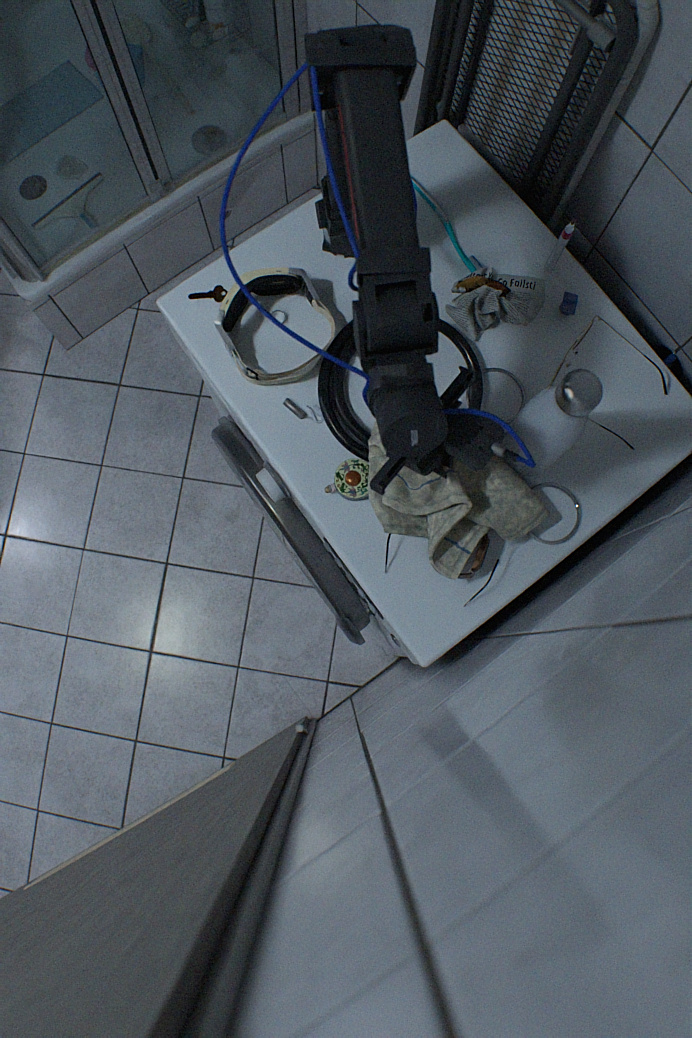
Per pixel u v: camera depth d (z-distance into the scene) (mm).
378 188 649
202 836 735
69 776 1691
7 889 1631
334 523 967
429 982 225
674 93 804
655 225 988
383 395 709
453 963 224
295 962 319
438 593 949
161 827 1101
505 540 937
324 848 500
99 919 578
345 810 575
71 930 598
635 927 175
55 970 462
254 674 1746
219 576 1795
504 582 952
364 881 371
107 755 1703
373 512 971
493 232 1057
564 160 975
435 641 936
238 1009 303
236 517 1825
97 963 419
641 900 186
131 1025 272
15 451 1861
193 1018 290
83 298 1770
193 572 1797
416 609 944
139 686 1739
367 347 713
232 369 1012
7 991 472
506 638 853
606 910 193
